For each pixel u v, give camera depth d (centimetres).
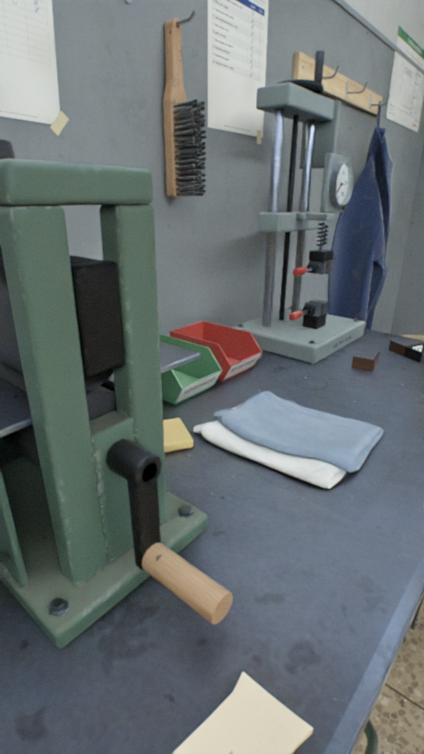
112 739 26.2
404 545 41.9
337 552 41.1
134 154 75.2
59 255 25.7
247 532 43.6
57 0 58.0
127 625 33.7
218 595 30.5
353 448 52.8
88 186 25.9
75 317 27.8
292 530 43.9
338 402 72.0
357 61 127.3
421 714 102.7
